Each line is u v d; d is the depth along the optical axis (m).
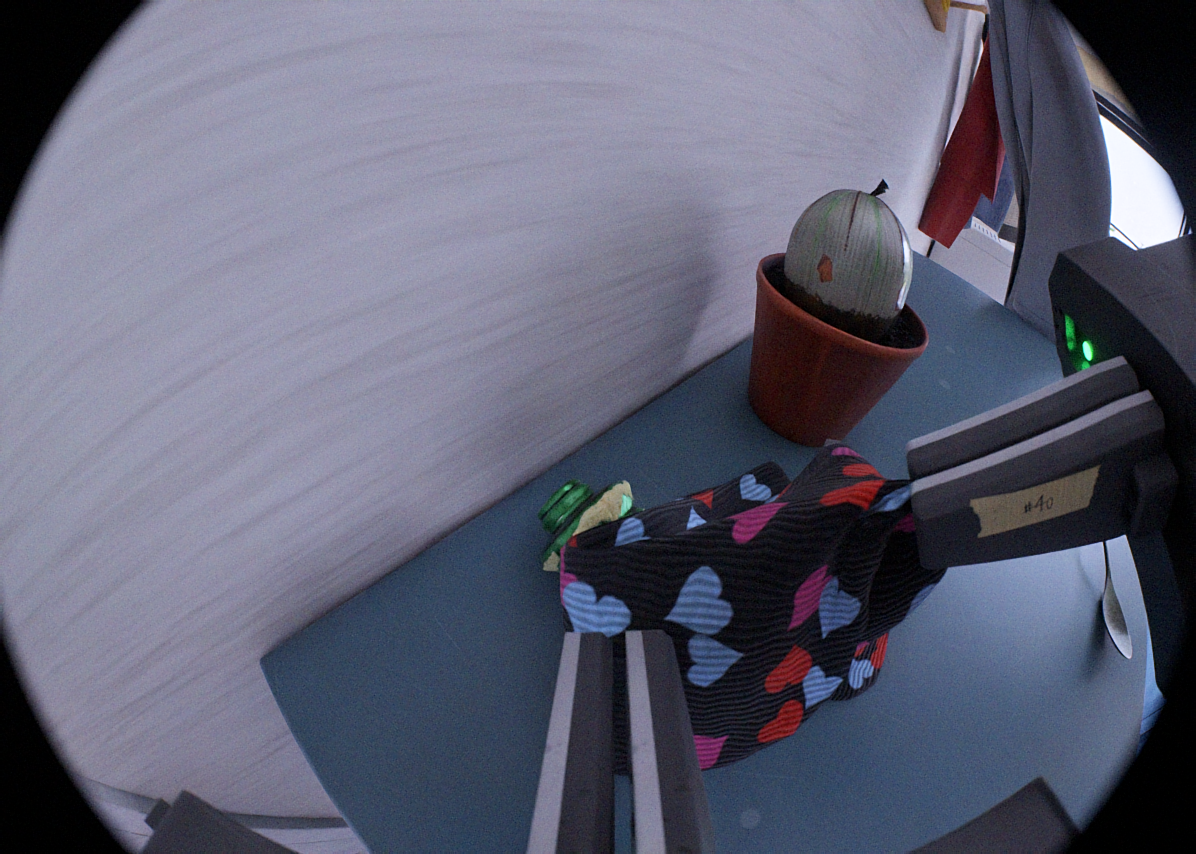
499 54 0.072
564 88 0.089
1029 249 0.381
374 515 0.128
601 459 0.184
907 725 0.105
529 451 0.171
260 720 0.128
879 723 0.107
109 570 0.059
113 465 0.054
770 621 0.085
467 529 0.156
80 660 0.050
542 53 0.078
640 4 0.082
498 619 0.133
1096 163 0.200
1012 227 0.767
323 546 0.117
